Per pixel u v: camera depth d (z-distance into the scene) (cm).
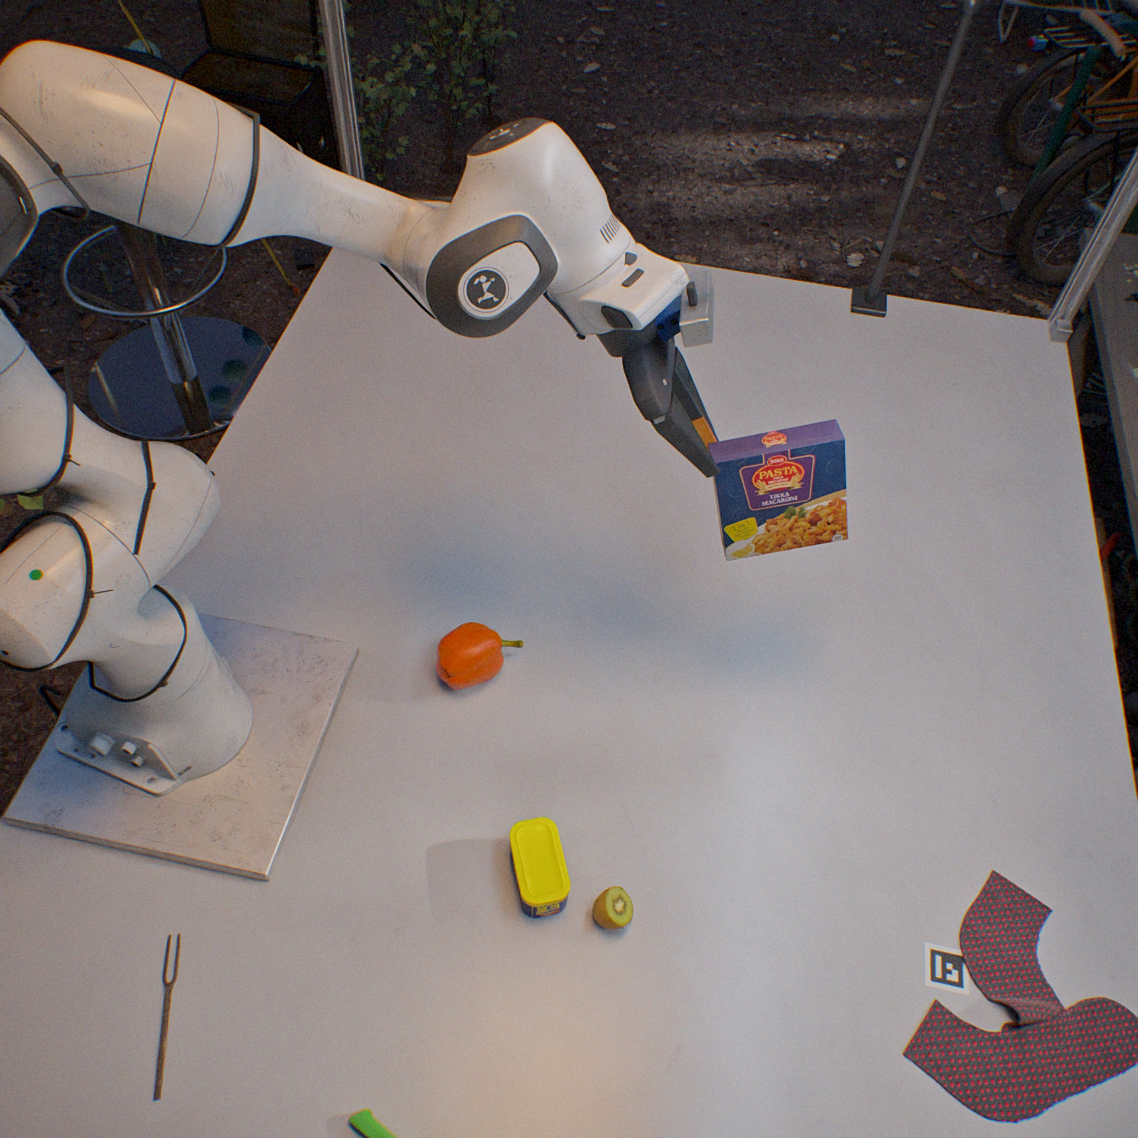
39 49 69.5
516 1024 103.9
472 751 122.5
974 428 160.8
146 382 272.1
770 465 100.7
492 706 126.4
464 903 111.2
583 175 82.6
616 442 155.4
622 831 117.1
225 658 125.7
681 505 148.1
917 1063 103.3
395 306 172.8
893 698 129.7
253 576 136.9
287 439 152.6
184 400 268.6
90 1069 99.6
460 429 155.6
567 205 82.1
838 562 142.9
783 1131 99.1
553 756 122.6
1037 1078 102.5
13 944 106.4
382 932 108.9
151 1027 102.2
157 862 112.4
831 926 111.5
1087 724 128.7
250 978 105.5
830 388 165.0
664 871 114.5
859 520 147.9
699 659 132.0
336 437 153.3
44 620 86.0
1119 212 158.8
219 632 129.0
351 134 173.9
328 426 154.7
